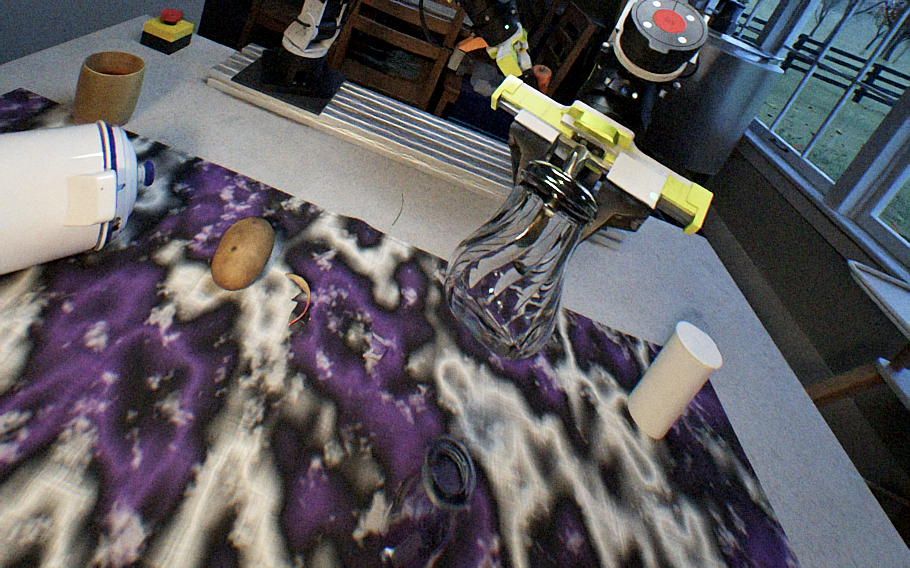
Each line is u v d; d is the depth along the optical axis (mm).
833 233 1770
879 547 519
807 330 1738
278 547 353
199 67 920
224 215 615
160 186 620
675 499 488
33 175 429
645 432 543
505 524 416
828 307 1698
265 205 655
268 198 669
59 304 450
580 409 542
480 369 543
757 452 574
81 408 386
